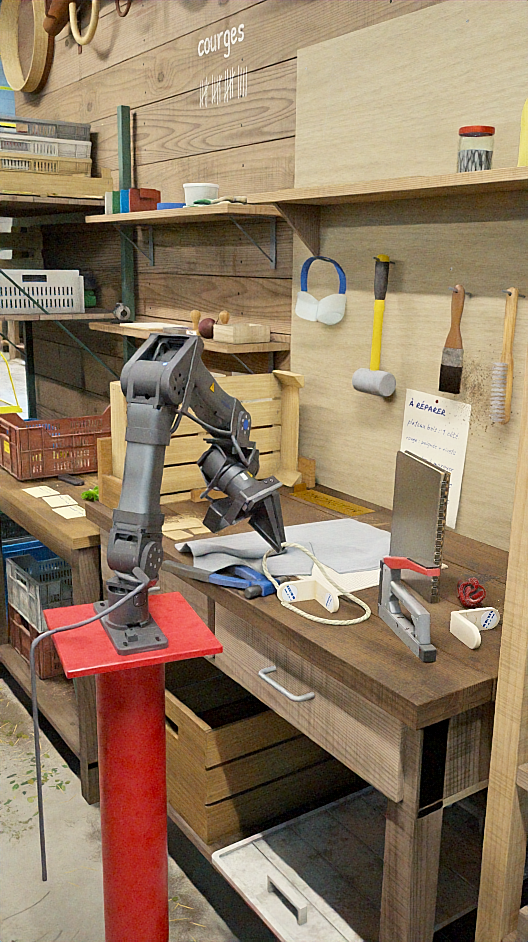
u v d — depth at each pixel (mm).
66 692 2678
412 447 1970
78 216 3359
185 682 2187
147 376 1260
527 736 1152
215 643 1253
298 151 2189
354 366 2110
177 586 1746
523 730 1143
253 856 1768
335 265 2048
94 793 2334
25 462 2643
